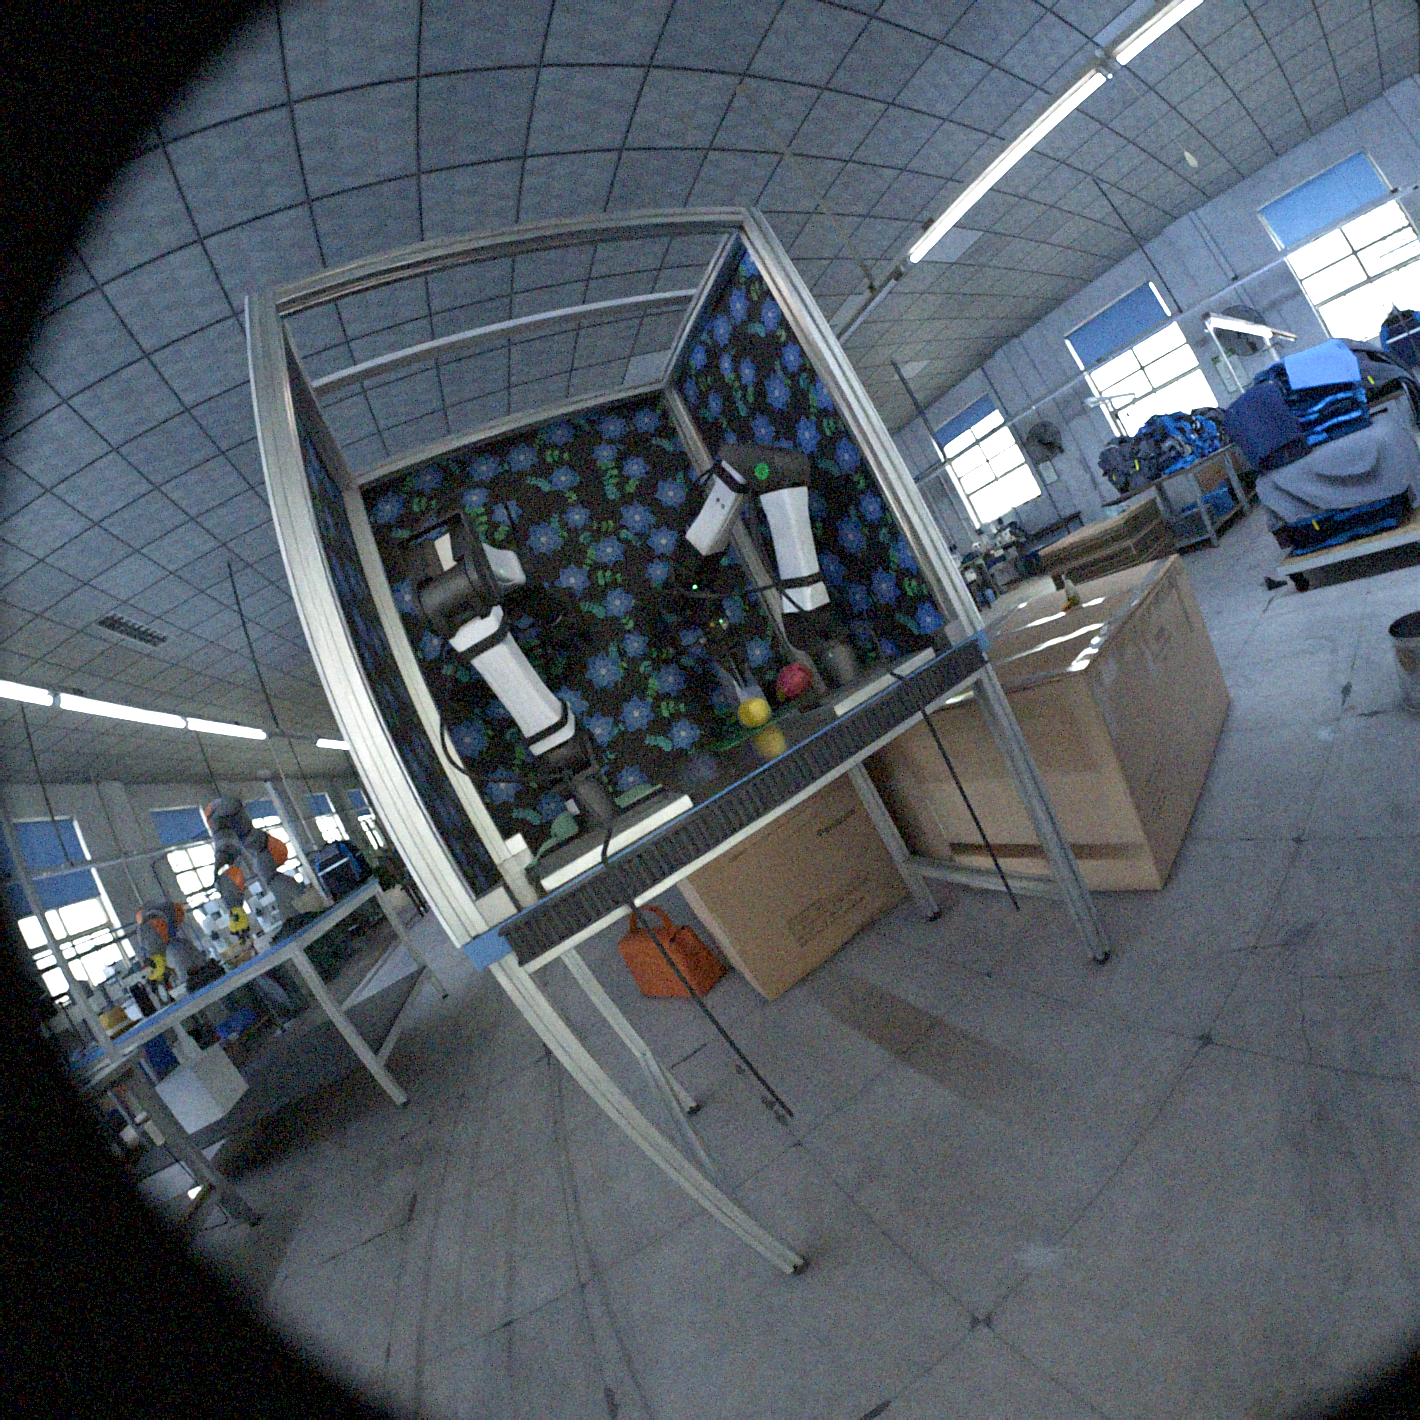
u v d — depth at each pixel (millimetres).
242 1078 1320
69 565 1635
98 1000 1282
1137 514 3319
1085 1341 349
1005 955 1226
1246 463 7096
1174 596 1610
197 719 2132
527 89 1643
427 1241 716
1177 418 4870
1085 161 4122
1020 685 1217
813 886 1584
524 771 1091
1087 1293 414
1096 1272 438
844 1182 760
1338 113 3416
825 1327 477
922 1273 534
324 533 659
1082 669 1093
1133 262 6825
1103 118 3446
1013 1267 495
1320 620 1950
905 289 5835
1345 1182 366
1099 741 1123
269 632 4706
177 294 1215
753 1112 1023
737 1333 487
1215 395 6980
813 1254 620
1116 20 2225
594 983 1037
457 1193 895
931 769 1491
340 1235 701
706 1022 1462
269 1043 2568
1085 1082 772
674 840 619
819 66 2289
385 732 500
